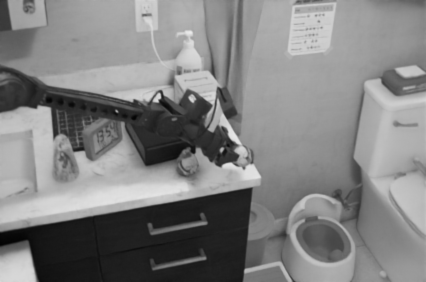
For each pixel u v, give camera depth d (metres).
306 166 2.383
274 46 1.991
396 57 2.194
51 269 1.524
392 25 2.098
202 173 1.545
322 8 1.959
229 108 1.314
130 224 1.518
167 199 1.482
